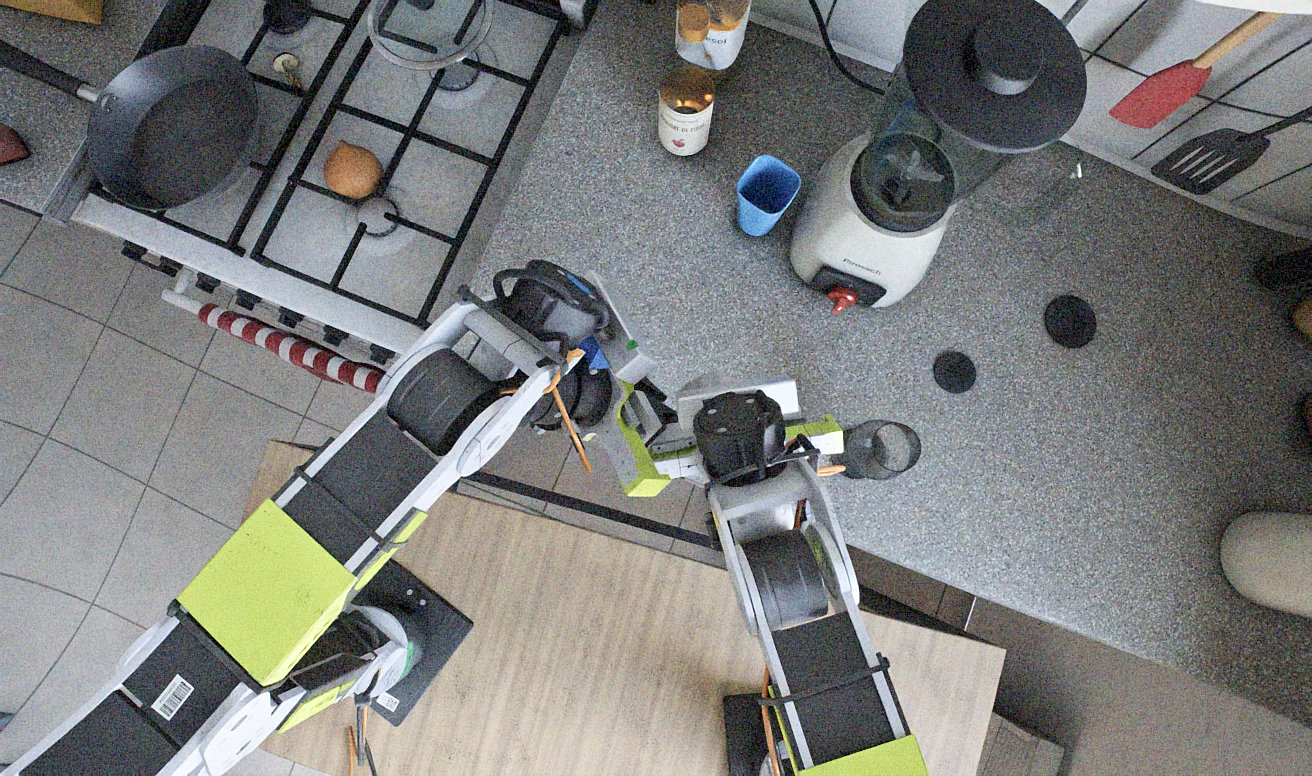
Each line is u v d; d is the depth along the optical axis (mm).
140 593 1658
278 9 950
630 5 934
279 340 1051
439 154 936
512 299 448
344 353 1535
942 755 773
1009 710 1344
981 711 781
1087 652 1186
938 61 514
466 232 889
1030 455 835
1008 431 839
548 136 900
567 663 788
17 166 891
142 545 1678
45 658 1632
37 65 845
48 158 893
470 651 790
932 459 833
